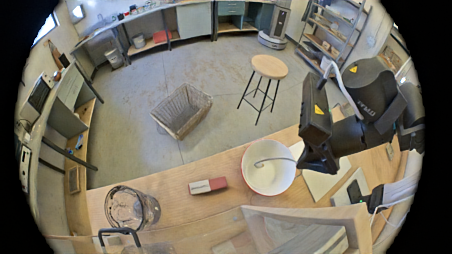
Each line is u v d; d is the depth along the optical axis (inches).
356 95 3.68
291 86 71.72
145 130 57.01
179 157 51.74
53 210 20.04
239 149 16.03
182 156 51.97
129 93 68.20
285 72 38.42
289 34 100.72
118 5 52.10
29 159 10.72
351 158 15.11
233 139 55.64
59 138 38.50
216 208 12.92
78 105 53.94
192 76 73.26
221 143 54.77
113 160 49.66
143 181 13.91
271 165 14.81
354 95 3.80
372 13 20.40
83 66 64.09
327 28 54.27
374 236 6.54
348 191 11.96
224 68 76.87
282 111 62.79
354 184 12.18
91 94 54.70
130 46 84.07
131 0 54.29
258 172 14.45
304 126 4.83
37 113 17.32
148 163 50.09
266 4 72.66
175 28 91.27
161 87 69.46
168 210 12.59
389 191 5.47
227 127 58.17
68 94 33.36
